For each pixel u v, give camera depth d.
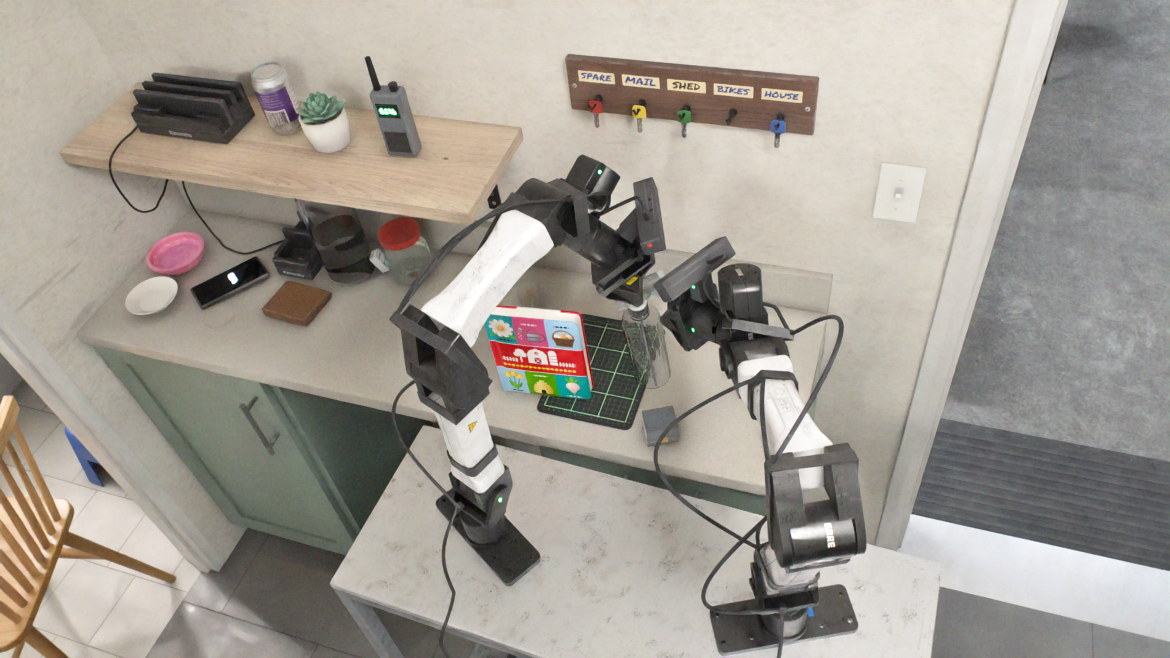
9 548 2.041
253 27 1.644
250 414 1.805
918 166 1.406
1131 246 2.940
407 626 2.290
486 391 1.192
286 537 2.372
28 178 1.710
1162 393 2.545
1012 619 2.151
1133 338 2.686
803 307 1.686
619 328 1.703
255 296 1.868
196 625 2.350
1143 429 2.472
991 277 2.908
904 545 2.299
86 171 1.832
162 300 1.877
